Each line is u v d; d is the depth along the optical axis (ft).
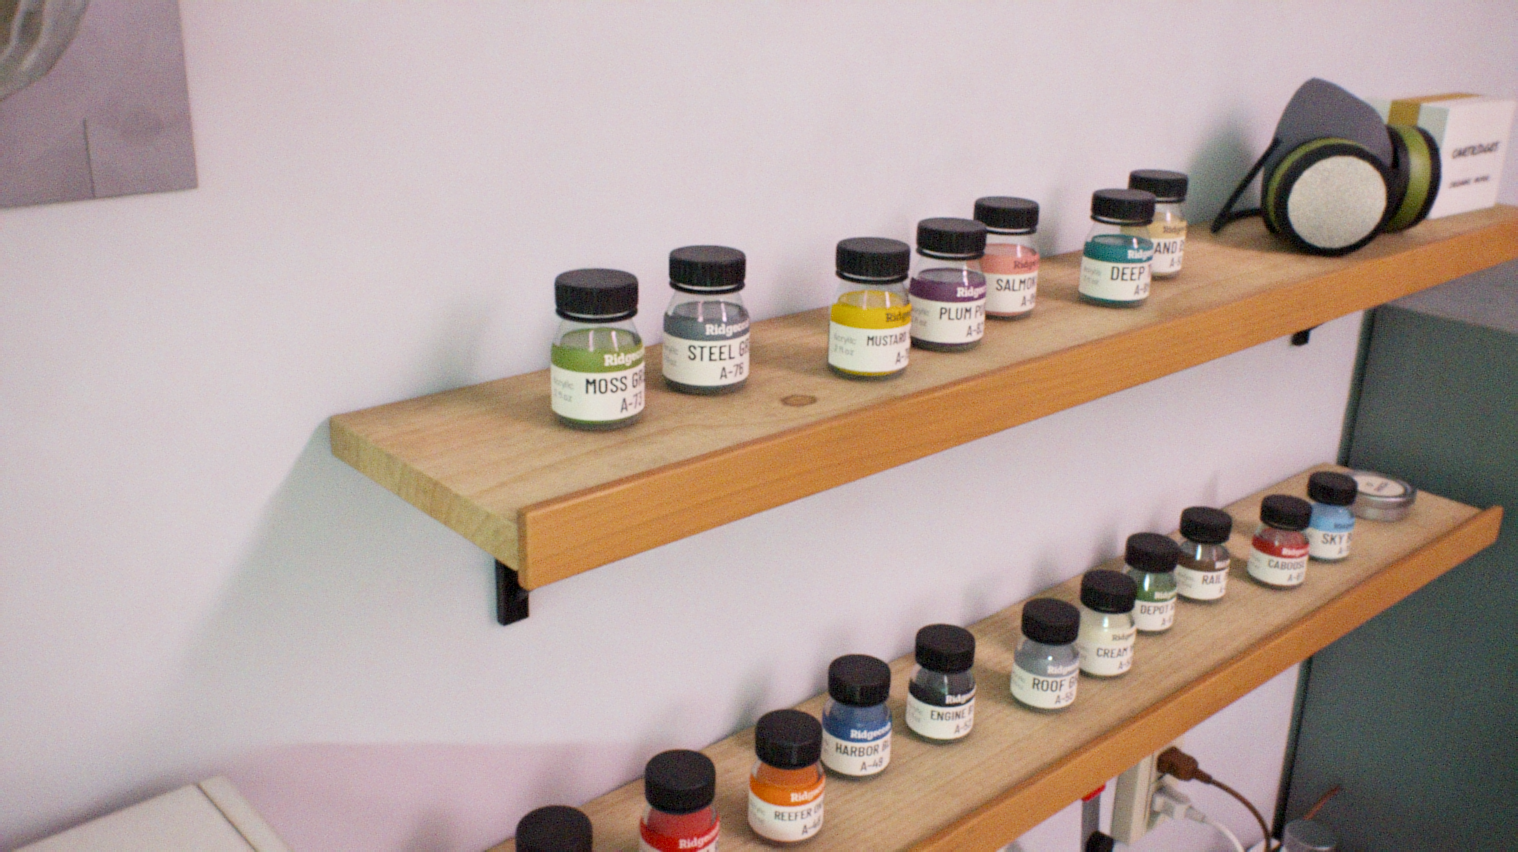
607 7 2.199
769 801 2.477
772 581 2.823
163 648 1.996
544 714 2.511
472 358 2.208
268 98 1.884
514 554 1.726
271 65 1.875
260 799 2.169
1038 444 3.322
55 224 1.751
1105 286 2.702
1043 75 2.962
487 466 1.886
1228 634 3.299
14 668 1.866
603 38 2.210
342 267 2.020
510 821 2.526
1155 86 3.244
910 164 2.762
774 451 1.940
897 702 2.975
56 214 1.749
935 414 2.158
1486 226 3.406
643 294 2.402
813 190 2.605
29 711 1.895
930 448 2.172
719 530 2.682
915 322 2.426
